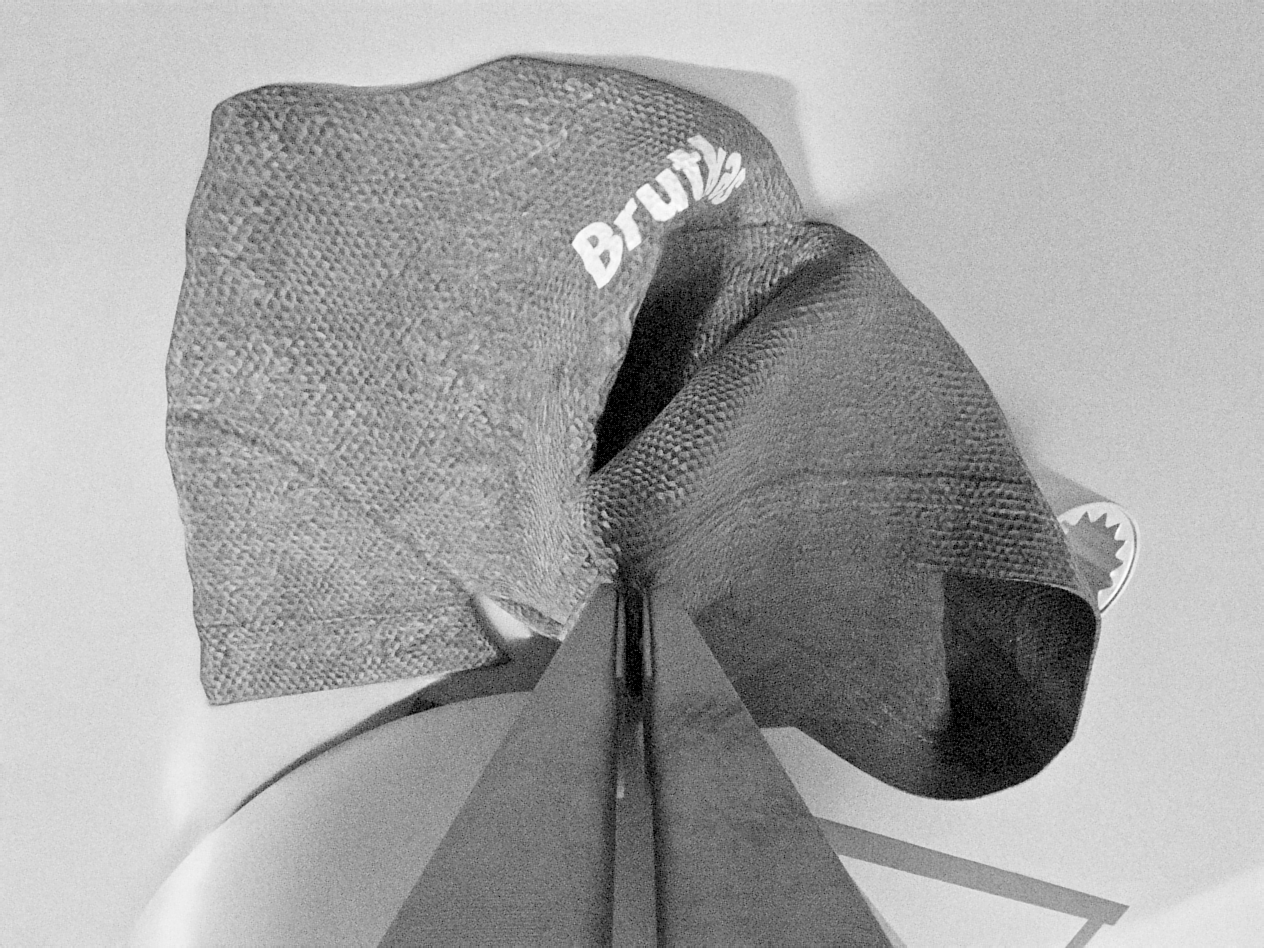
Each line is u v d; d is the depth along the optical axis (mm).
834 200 206
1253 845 414
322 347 174
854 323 179
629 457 152
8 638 184
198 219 159
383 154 165
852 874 319
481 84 165
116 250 162
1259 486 304
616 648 119
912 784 266
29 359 164
